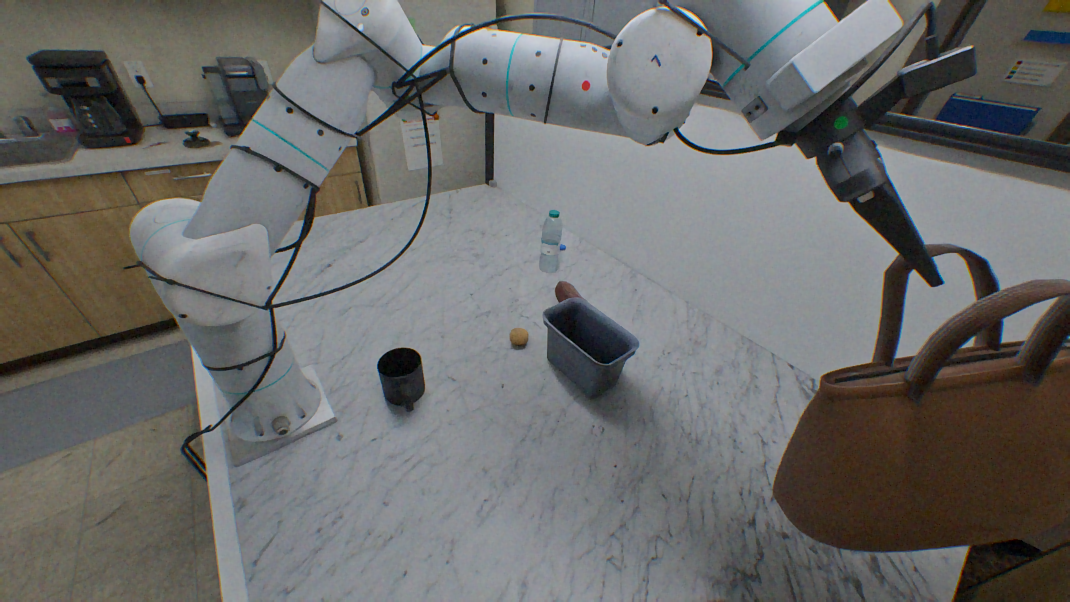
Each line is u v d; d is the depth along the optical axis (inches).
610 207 52.19
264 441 28.40
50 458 59.50
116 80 68.64
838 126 14.25
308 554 23.51
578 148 53.30
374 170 82.58
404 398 30.14
